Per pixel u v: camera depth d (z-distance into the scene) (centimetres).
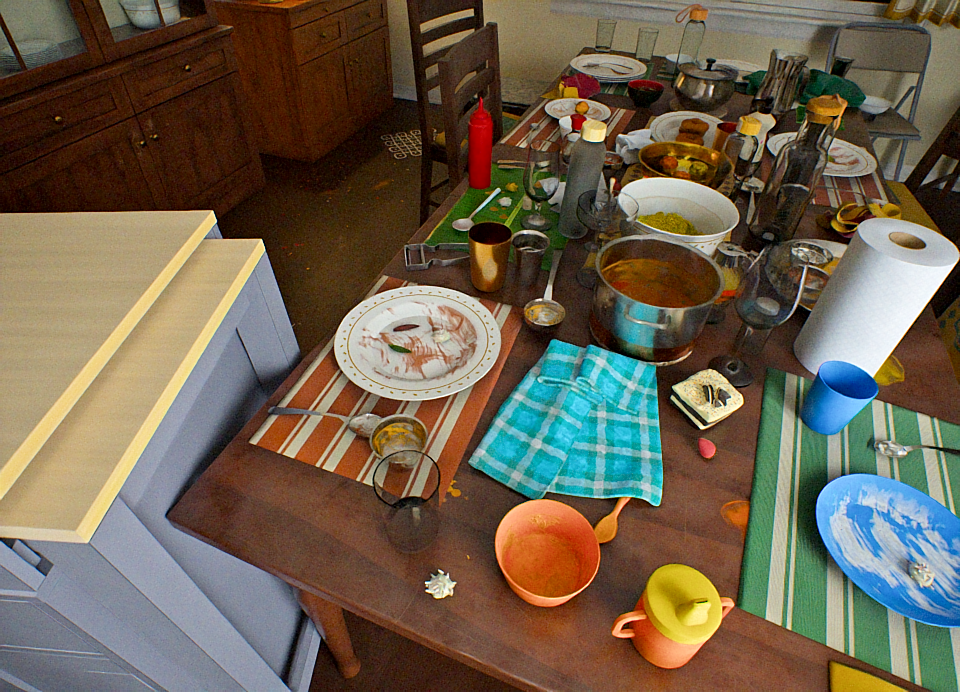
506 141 153.3
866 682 54.7
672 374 87.7
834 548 64.8
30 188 181.8
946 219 276.1
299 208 274.4
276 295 84.2
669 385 85.9
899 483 70.5
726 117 170.2
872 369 84.1
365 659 124.3
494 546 66.0
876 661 56.8
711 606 52.1
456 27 223.3
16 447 48.1
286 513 68.8
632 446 76.7
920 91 257.0
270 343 86.4
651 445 76.9
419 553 65.2
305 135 302.4
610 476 72.9
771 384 86.1
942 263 71.4
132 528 52.3
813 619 59.9
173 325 65.1
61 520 46.2
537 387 84.2
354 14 308.6
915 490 69.7
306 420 79.6
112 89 198.4
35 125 178.1
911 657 57.1
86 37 188.6
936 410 82.7
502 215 123.3
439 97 382.1
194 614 62.7
